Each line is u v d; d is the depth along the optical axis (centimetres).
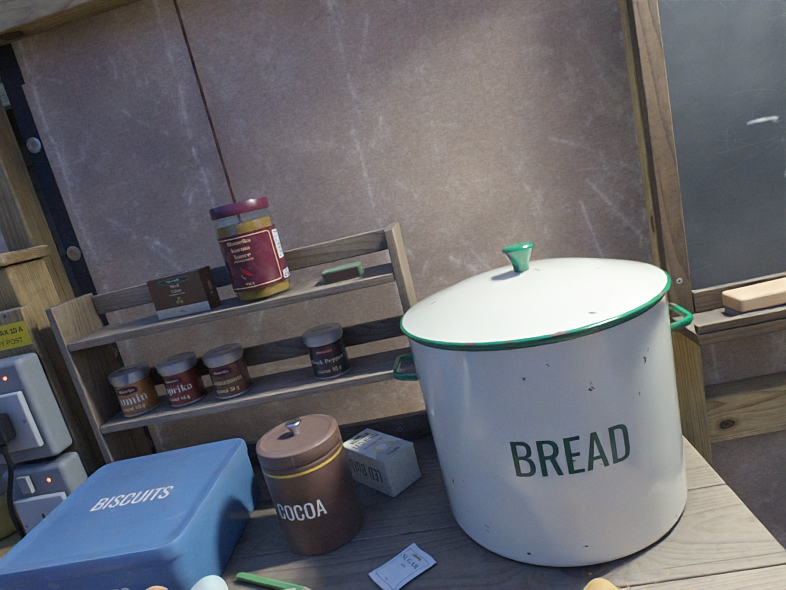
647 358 45.8
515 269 55.1
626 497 47.1
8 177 78.5
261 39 75.7
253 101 78.0
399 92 76.1
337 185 80.1
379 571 54.1
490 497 50.4
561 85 74.2
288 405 89.8
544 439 45.7
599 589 41.8
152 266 85.6
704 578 44.6
